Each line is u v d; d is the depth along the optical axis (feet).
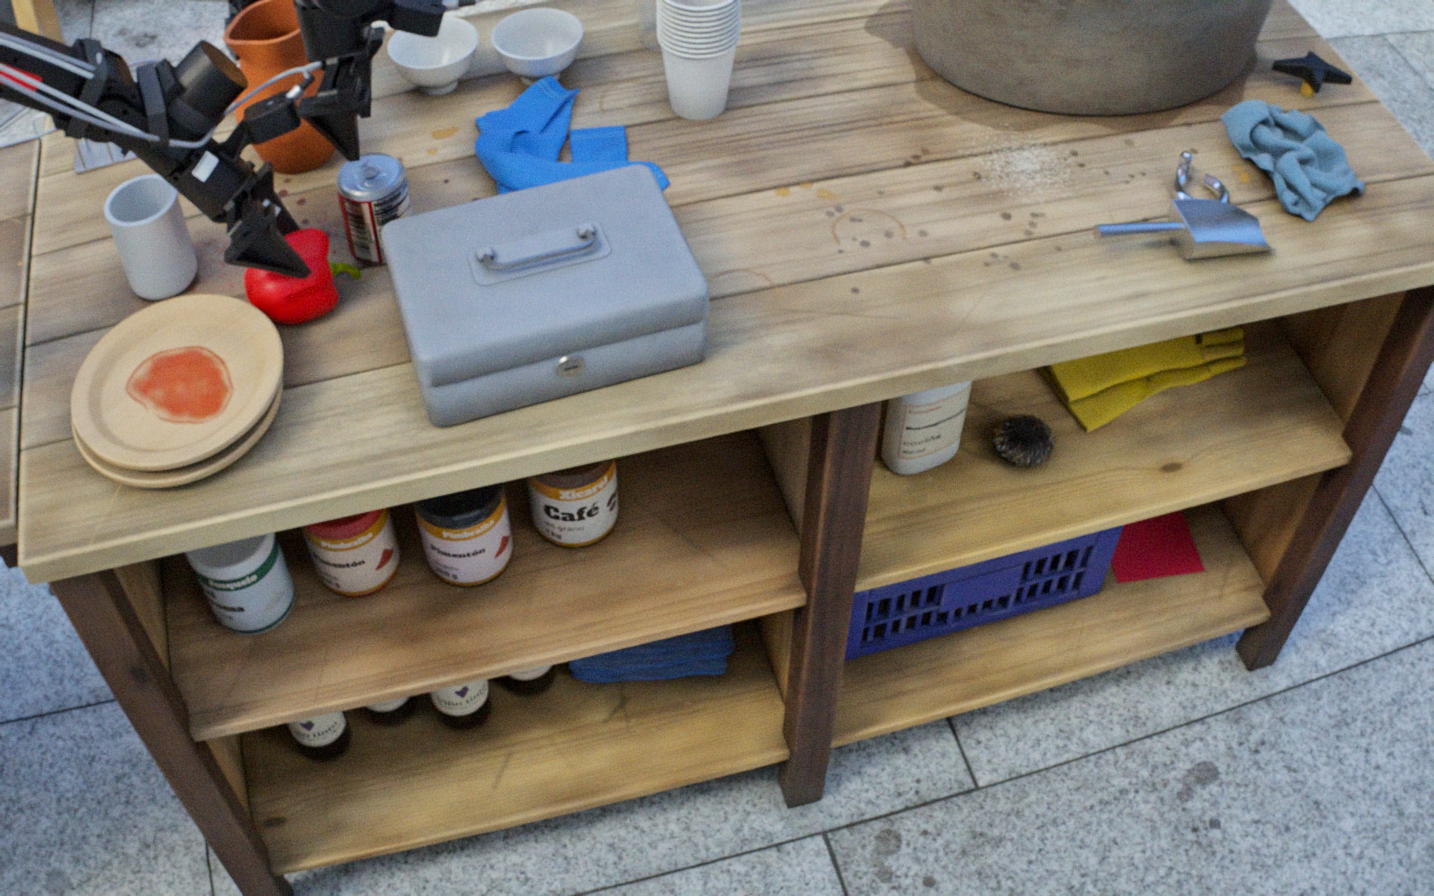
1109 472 5.679
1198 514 7.042
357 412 4.172
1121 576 6.802
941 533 5.486
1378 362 5.447
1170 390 5.956
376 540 5.096
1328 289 4.594
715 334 4.378
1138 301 4.504
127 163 4.897
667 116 5.031
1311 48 5.468
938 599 6.349
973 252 4.623
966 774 6.668
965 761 6.727
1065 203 4.787
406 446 4.096
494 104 5.072
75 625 4.194
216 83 3.863
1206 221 4.700
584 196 4.316
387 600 5.261
